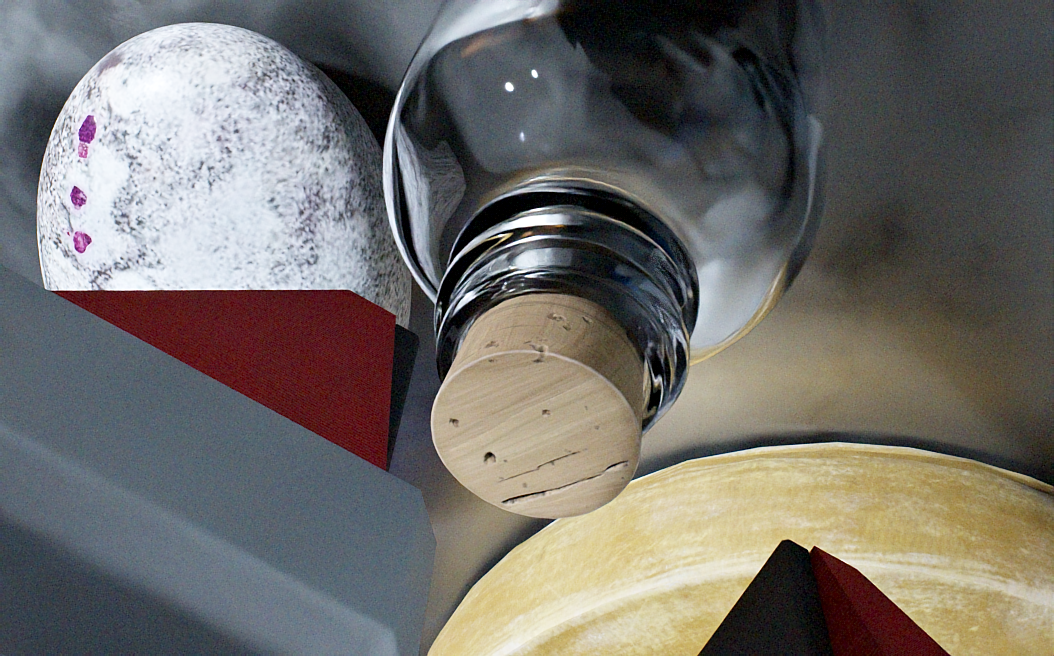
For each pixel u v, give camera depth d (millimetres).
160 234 212
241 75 207
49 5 228
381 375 87
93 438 51
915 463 235
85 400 53
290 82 209
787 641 96
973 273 226
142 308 75
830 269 229
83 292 73
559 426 121
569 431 122
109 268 216
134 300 76
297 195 209
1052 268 224
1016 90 212
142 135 208
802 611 97
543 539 248
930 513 225
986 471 236
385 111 228
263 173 208
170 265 213
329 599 50
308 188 210
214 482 52
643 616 228
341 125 212
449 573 267
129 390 54
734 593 224
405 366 97
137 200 211
